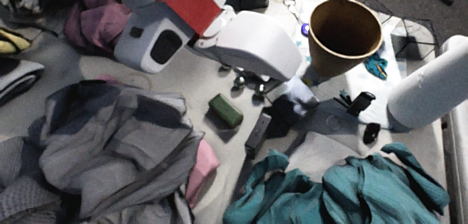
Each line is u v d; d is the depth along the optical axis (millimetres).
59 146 322
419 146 542
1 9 570
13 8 538
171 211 359
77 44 522
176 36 240
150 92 458
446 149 1176
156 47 229
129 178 331
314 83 586
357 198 365
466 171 531
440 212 406
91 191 291
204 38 307
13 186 313
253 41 259
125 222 365
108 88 384
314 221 355
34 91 486
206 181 443
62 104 360
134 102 359
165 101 415
